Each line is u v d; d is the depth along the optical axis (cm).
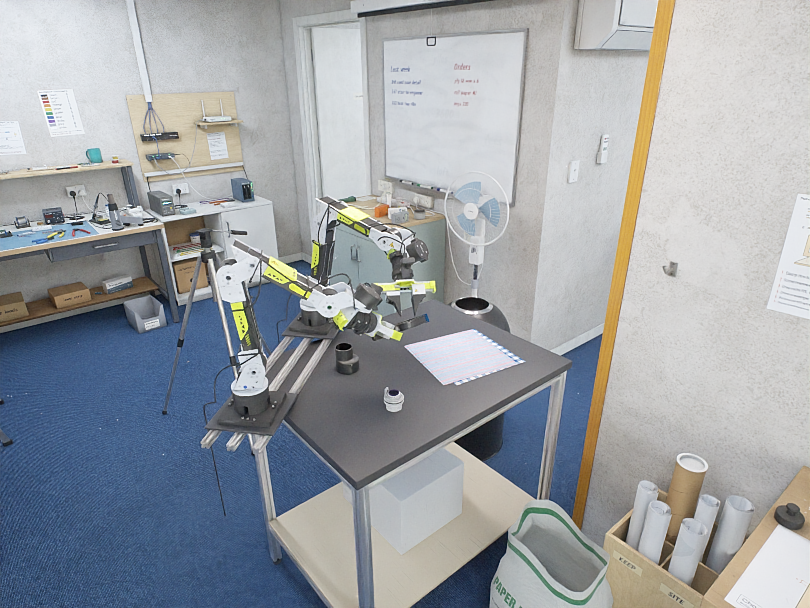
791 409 139.1
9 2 329.8
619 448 185.3
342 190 488.3
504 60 277.8
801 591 106.0
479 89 295.8
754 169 130.9
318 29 426.5
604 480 194.4
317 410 146.7
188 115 415.2
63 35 351.7
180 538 213.2
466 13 290.0
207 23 404.2
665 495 171.7
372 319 138.4
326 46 434.9
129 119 391.4
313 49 431.0
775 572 110.0
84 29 357.8
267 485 186.7
